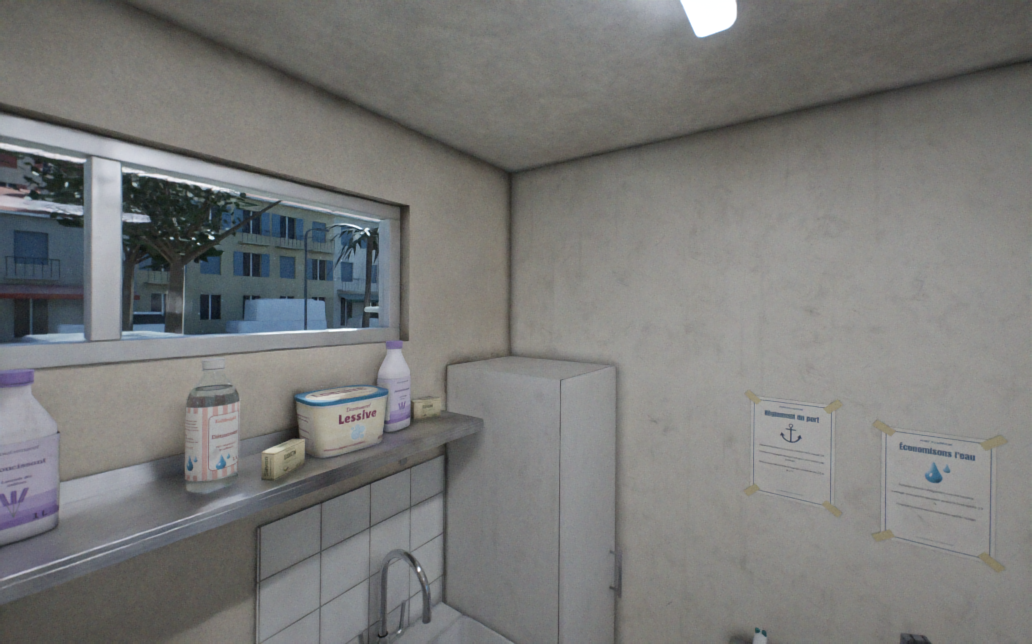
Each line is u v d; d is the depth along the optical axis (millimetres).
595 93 1138
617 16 838
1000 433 1004
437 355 1490
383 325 1391
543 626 1285
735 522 1329
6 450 625
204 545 934
